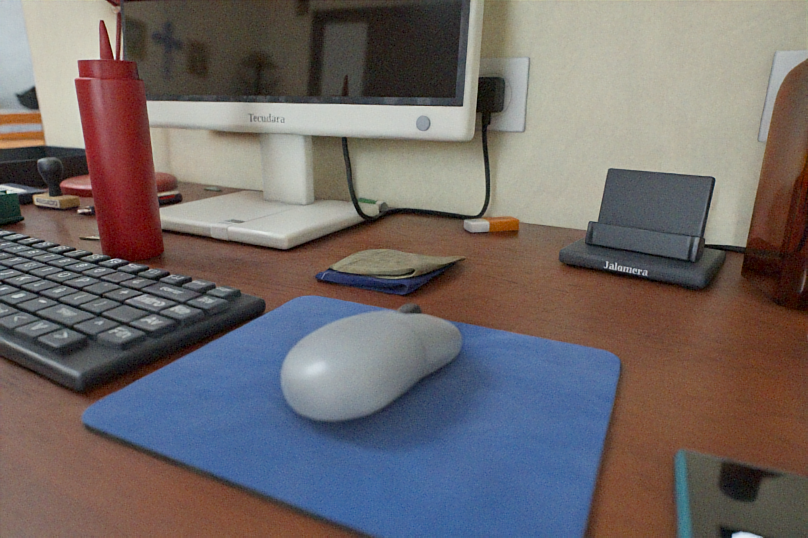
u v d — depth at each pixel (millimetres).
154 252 523
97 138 475
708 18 541
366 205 684
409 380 262
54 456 238
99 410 266
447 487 216
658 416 271
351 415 245
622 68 590
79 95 469
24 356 307
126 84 471
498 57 653
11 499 213
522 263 515
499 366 312
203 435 247
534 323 381
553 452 237
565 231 637
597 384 293
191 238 594
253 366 310
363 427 254
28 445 246
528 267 504
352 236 608
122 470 230
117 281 406
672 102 575
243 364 312
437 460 231
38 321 334
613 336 361
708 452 244
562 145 642
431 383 293
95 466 232
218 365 310
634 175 511
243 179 912
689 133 575
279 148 675
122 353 306
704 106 562
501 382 294
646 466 235
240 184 918
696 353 338
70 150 1092
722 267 508
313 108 614
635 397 288
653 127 590
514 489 215
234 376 298
